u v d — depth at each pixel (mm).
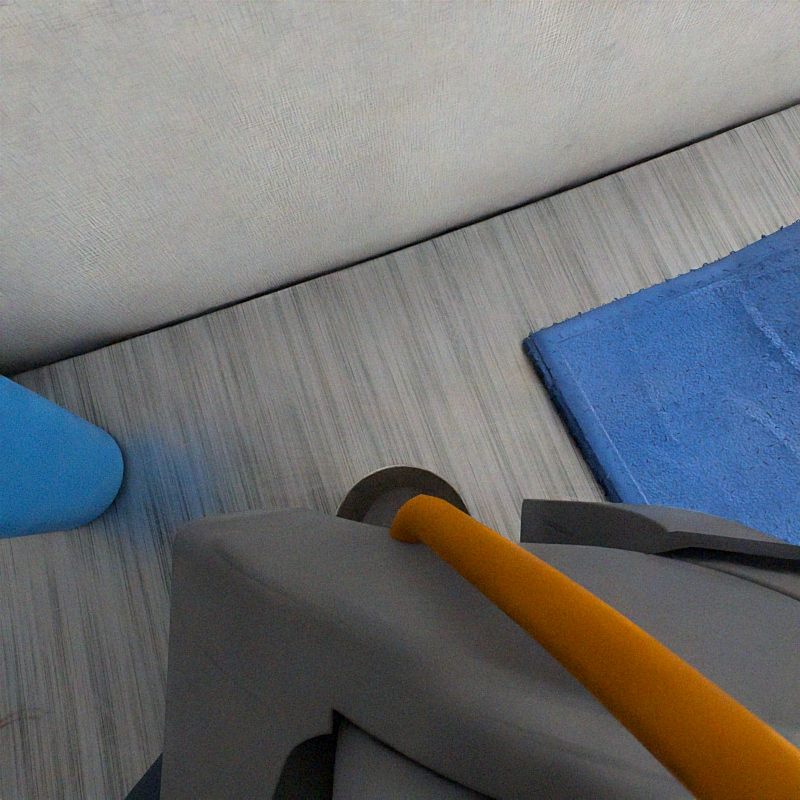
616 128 283
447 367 281
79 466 235
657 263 288
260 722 71
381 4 179
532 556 56
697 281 272
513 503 264
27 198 205
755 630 61
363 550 79
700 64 262
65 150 191
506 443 271
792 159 296
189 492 273
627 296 273
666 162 300
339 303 291
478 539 61
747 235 288
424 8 185
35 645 261
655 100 274
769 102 314
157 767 227
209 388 284
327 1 172
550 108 251
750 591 72
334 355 285
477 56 210
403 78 207
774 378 259
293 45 181
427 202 285
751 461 253
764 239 267
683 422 258
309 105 204
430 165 259
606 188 298
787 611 66
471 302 288
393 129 229
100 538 270
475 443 271
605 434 258
